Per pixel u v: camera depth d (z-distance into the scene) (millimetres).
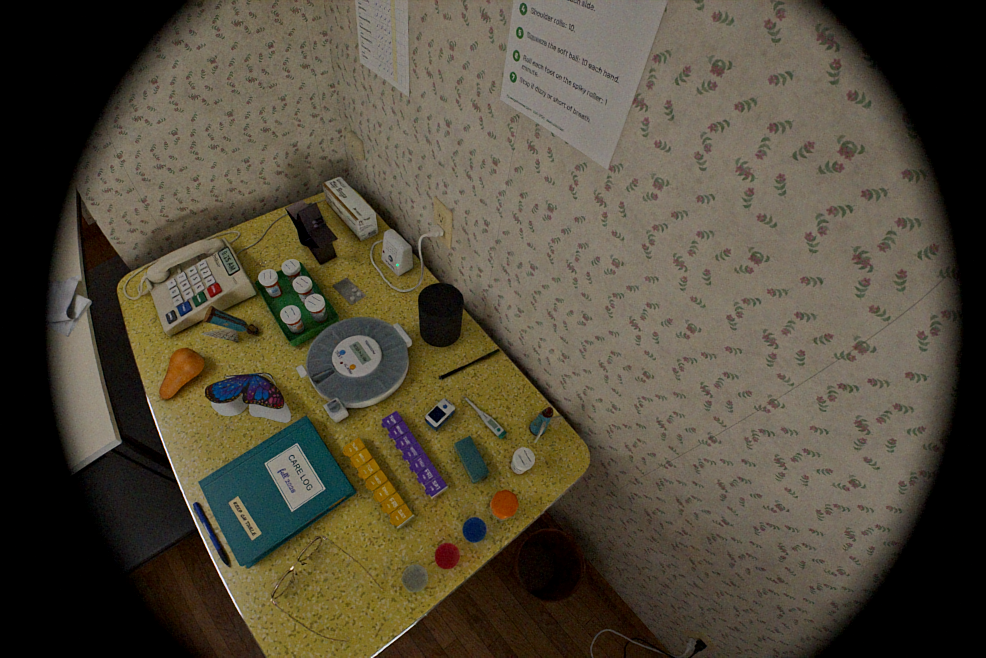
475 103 634
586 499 1073
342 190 1092
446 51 621
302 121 1036
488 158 681
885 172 279
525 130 581
